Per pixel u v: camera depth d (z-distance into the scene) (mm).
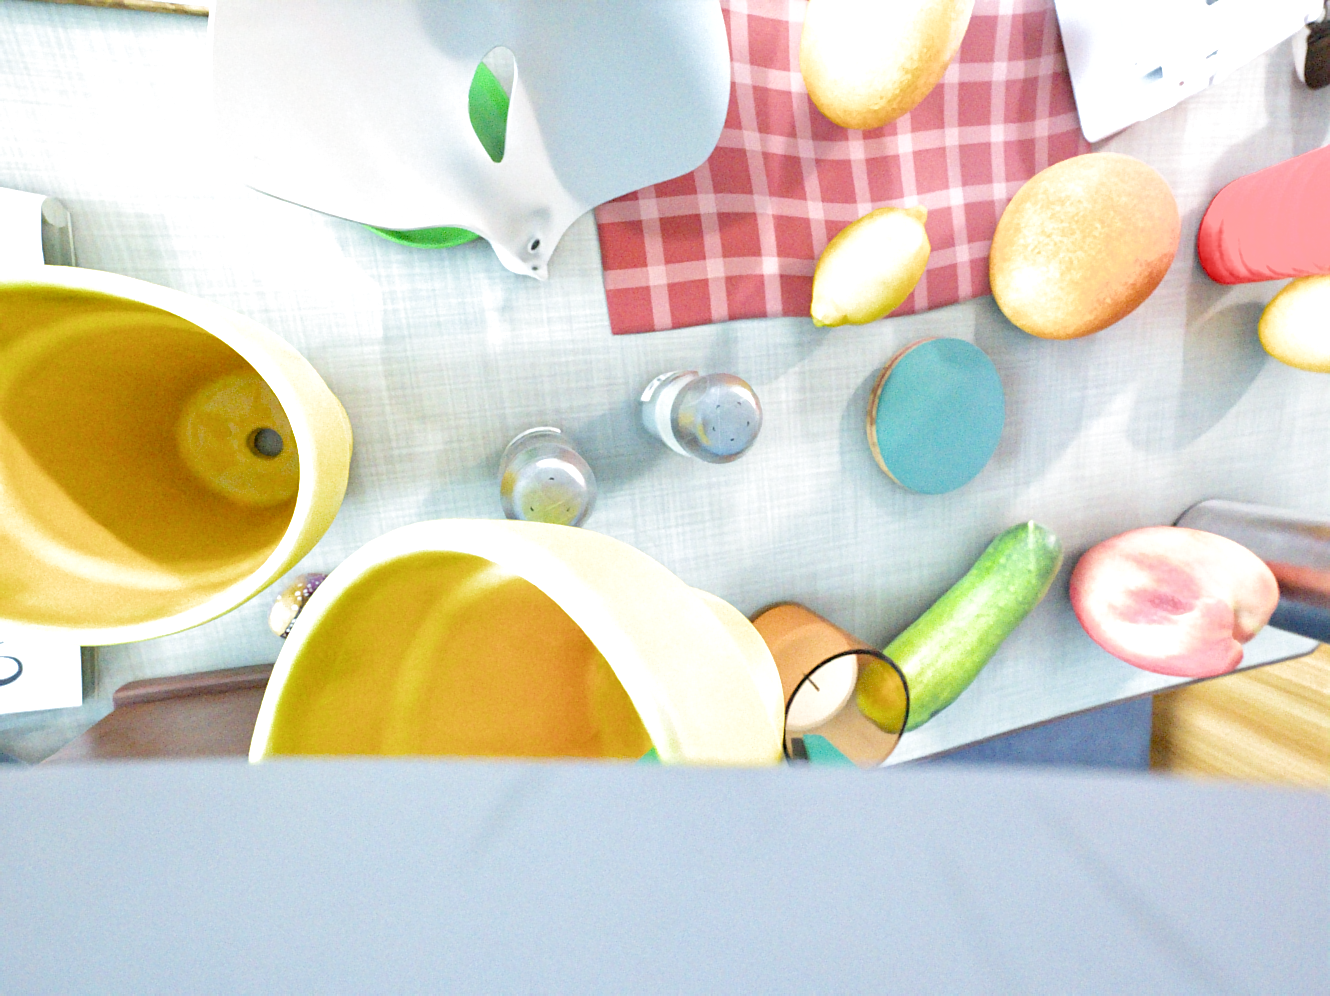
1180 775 1015
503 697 142
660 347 270
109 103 204
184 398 212
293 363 159
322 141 159
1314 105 355
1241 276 342
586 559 78
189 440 217
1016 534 323
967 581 324
